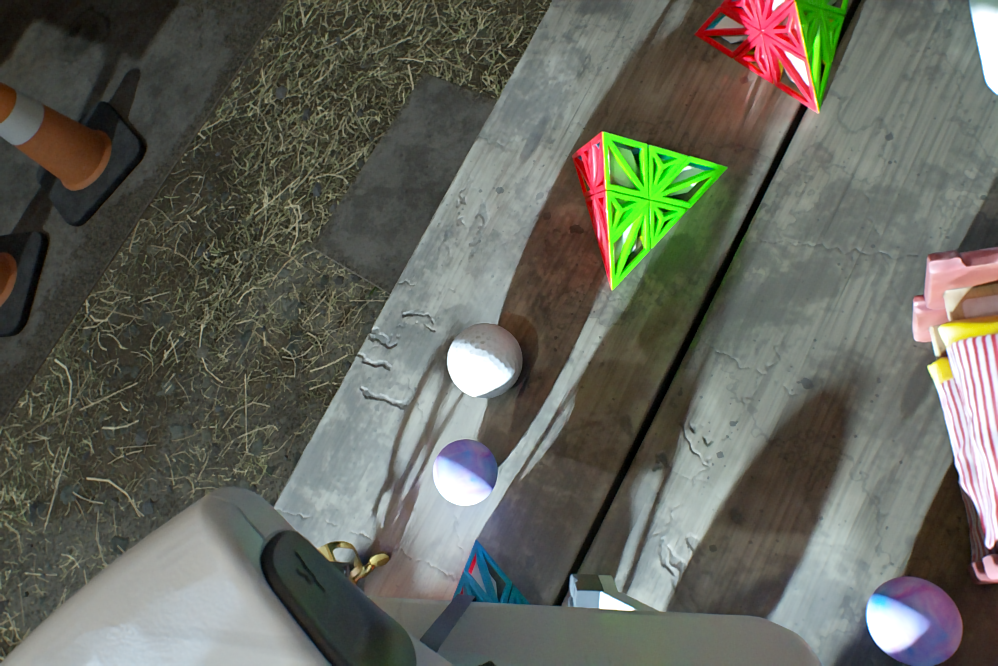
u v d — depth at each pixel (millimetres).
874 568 365
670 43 497
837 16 451
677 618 229
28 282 1894
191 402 1618
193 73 1946
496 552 434
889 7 450
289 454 1487
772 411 404
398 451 477
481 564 425
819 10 435
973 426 307
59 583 1597
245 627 107
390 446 481
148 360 1702
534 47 537
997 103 411
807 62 431
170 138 1900
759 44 452
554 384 453
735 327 425
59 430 1736
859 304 404
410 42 1710
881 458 378
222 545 110
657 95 489
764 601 377
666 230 456
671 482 411
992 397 300
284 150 1750
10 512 1712
